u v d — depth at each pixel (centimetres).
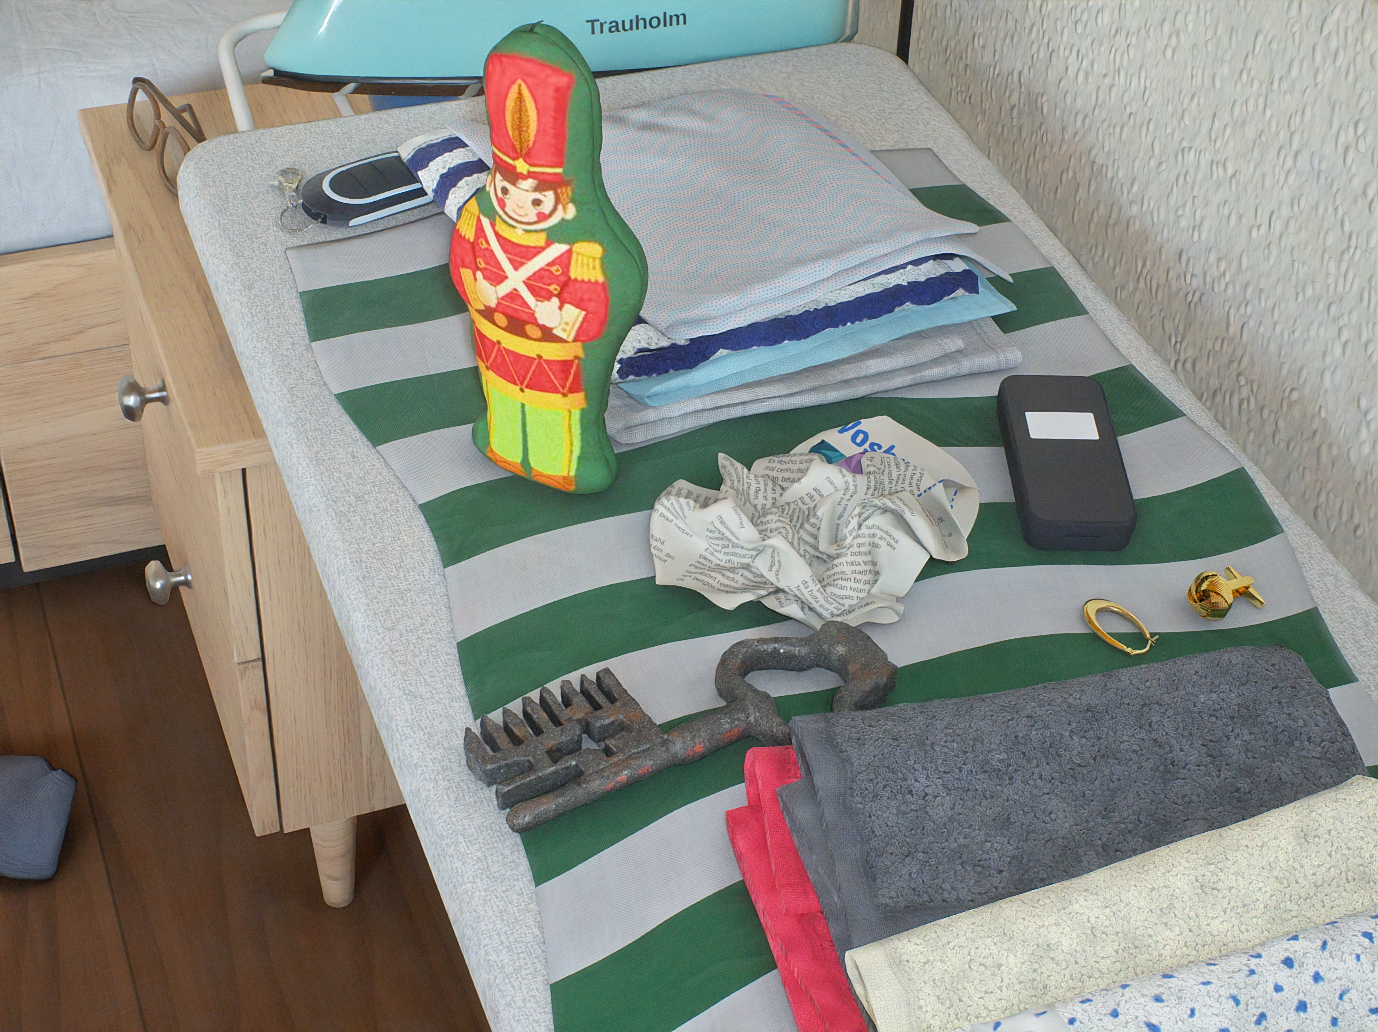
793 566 76.3
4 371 185.2
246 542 146.6
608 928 67.1
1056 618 78.4
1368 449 89.7
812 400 86.2
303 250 92.7
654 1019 64.7
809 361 87.5
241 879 179.8
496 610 77.2
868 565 77.3
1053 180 109.4
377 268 92.0
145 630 200.4
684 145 94.9
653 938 66.9
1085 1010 59.6
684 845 69.7
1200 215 97.7
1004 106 112.6
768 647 74.8
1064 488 81.5
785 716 74.1
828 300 89.1
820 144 96.0
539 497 81.8
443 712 73.6
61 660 197.1
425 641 76.1
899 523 78.6
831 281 87.1
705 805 71.0
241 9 184.9
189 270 152.9
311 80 105.4
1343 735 68.8
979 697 70.6
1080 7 103.7
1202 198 97.3
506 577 78.4
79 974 172.1
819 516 78.5
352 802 165.9
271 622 151.6
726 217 91.1
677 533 79.9
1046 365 89.4
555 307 75.4
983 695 70.7
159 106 168.4
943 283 90.4
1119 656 77.1
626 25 105.8
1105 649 77.3
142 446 195.1
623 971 65.9
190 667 197.2
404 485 82.1
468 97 106.4
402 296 90.7
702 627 77.1
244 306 90.1
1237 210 94.9
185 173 97.2
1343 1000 60.5
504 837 69.8
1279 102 90.6
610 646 76.2
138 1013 169.7
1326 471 92.7
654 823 70.3
